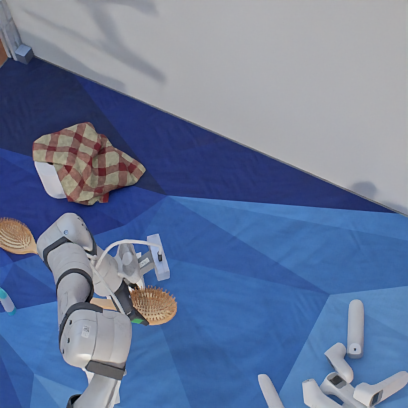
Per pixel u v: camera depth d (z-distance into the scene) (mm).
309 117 2202
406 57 1861
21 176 2503
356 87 2022
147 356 2160
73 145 2404
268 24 2035
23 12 2597
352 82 2017
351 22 1879
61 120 2590
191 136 2492
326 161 2295
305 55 2041
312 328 2138
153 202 2394
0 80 2711
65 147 2393
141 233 2348
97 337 1462
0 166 2533
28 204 2449
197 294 2230
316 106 2154
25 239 2365
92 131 2461
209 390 2092
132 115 2562
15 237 2368
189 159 2452
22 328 2247
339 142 2206
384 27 1834
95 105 2602
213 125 2470
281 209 2327
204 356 2139
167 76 2421
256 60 2156
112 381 1497
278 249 2265
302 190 2348
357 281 2187
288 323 2154
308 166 2356
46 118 2603
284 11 1972
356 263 2213
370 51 1910
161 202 2390
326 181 2352
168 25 2251
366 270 2199
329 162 2290
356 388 1959
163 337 2181
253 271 2242
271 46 2086
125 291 1918
